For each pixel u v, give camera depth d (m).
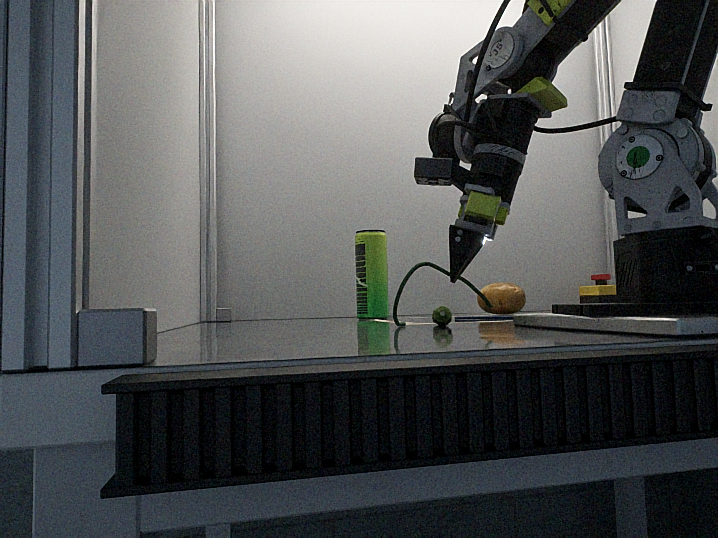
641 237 0.399
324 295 1.062
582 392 0.241
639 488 1.122
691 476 1.279
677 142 0.399
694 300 0.382
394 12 1.144
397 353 0.255
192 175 0.885
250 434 0.205
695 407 0.253
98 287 0.352
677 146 0.411
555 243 1.186
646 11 1.115
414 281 1.106
